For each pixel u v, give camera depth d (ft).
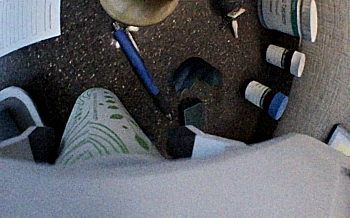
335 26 0.336
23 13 0.203
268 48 0.701
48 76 0.350
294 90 0.828
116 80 0.473
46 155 0.166
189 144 0.247
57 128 0.438
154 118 0.622
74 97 0.427
